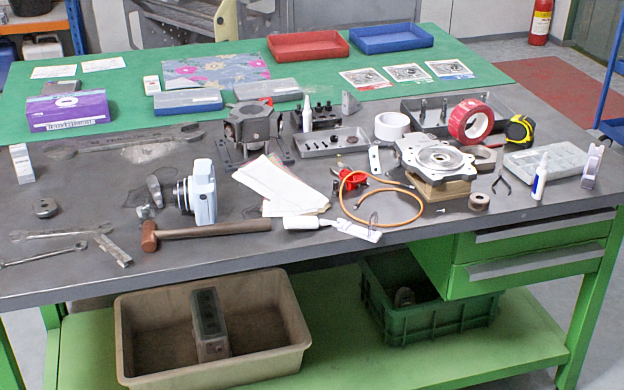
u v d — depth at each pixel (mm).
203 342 1836
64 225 1516
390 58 2420
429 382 1918
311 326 2119
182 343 2052
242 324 2123
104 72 2320
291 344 2036
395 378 1932
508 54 4772
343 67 2347
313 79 2253
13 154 1625
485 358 1996
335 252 1477
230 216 1543
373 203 1587
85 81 2251
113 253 1389
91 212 1561
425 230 1515
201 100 2030
